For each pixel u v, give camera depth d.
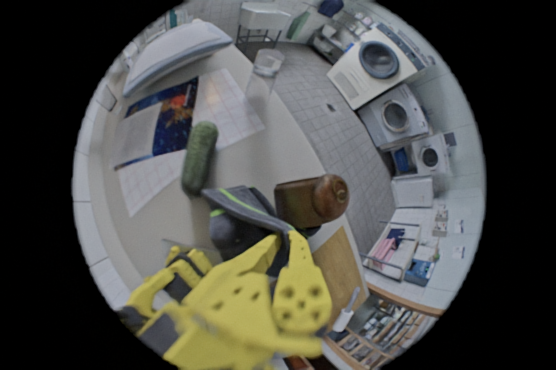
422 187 1.238
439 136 0.649
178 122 0.199
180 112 0.199
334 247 0.297
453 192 0.708
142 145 0.165
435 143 0.773
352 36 0.927
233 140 0.238
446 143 0.619
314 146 1.323
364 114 1.576
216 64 0.228
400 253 1.123
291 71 1.345
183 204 0.200
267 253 0.083
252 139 0.252
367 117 1.561
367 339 0.995
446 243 0.456
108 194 0.110
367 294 0.363
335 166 1.396
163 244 0.166
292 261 0.069
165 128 0.188
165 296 0.146
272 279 0.242
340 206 0.136
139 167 0.163
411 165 1.684
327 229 0.293
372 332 1.160
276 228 0.100
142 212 0.162
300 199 0.159
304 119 1.315
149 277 0.059
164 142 0.188
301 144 0.286
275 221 0.110
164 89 0.178
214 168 0.225
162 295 0.142
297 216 0.161
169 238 0.182
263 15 0.488
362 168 1.570
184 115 0.203
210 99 0.224
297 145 0.283
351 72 1.169
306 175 0.284
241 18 0.536
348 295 0.316
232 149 0.238
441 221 0.737
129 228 0.140
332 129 1.438
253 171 0.248
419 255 0.805
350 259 0.317
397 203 1.865
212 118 0.226
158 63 0.102
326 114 1.436
